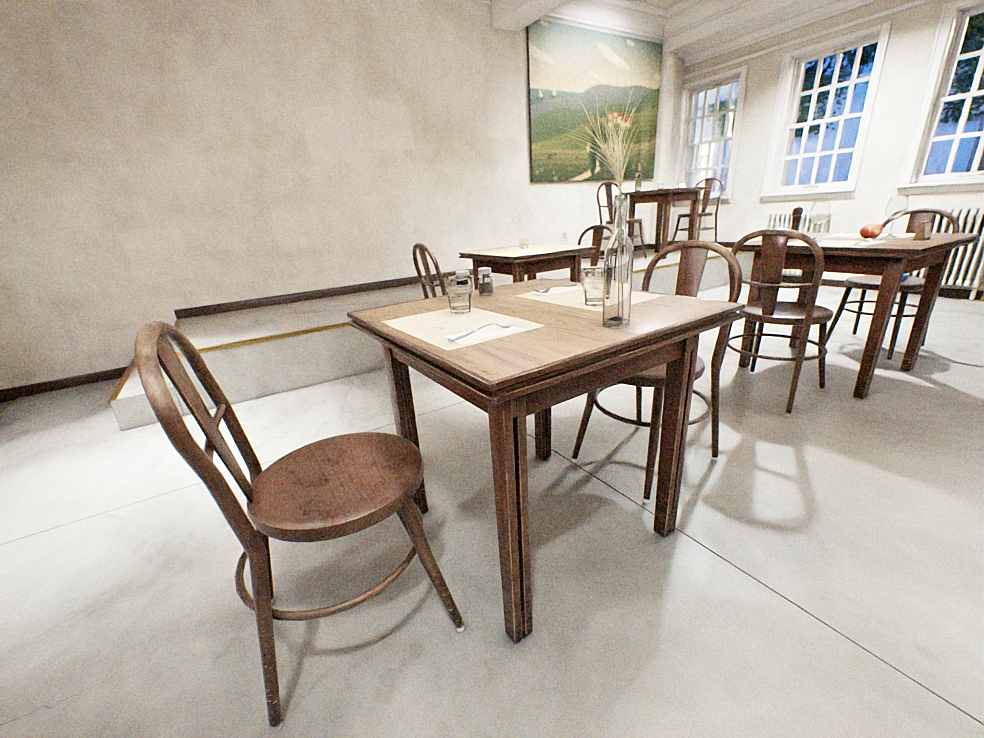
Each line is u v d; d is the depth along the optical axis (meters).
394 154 3.920
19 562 1.453
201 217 3.299
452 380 0.811
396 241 4.147
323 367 2.874
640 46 4.998
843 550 1.276
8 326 2.906
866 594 1.134
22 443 2.318
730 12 4.515
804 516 1.420
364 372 3.037
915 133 3.906
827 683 0.936
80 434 2.378
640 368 1.054
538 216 4.937
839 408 2.099
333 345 2.869
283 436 2.199
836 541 1.310
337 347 2.887
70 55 2.724
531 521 1.481
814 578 1.191
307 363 2.811
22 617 1.239
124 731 0.936
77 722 0.959
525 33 4.265
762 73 4.809
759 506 1.479
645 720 0.891
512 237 4.829
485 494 1.640
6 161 2.703
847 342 2.986
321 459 1.081
